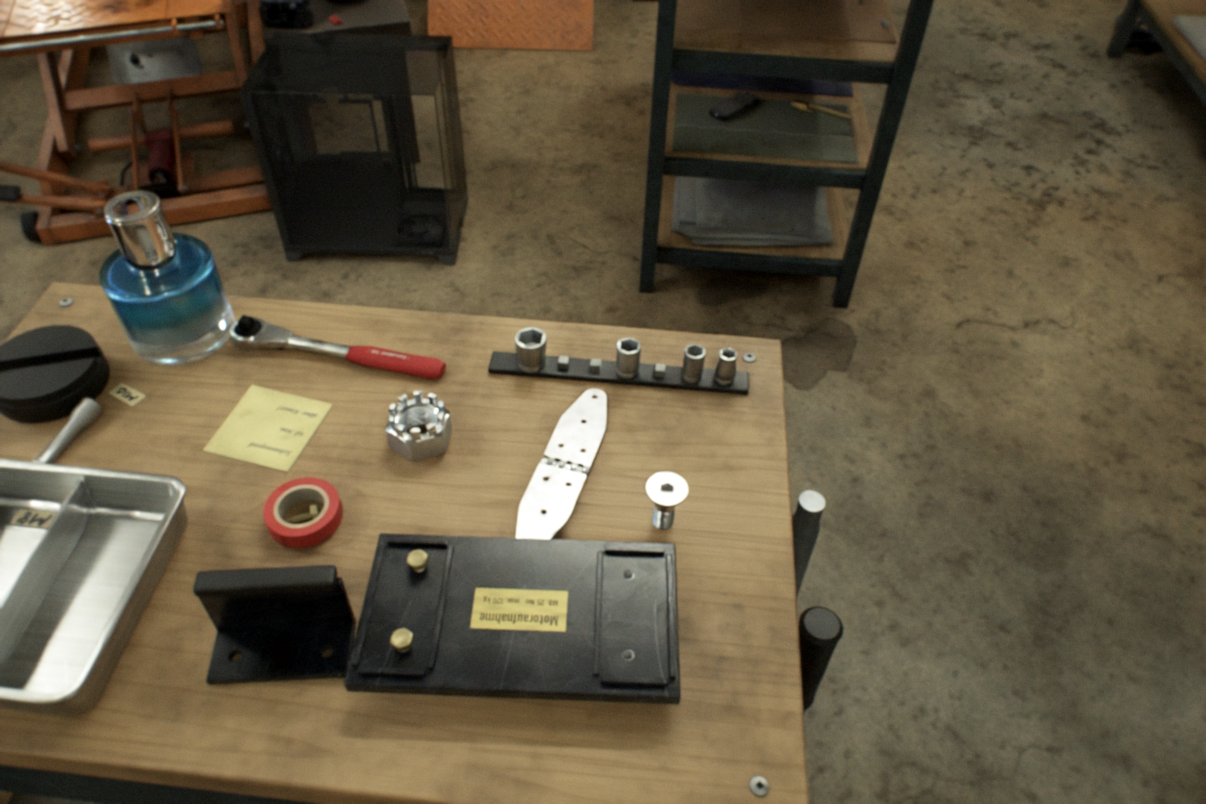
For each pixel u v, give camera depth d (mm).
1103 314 2161
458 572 618
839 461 1826
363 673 563
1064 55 3129
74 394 737
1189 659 1532
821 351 2052
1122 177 2588
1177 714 1463
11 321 2075
